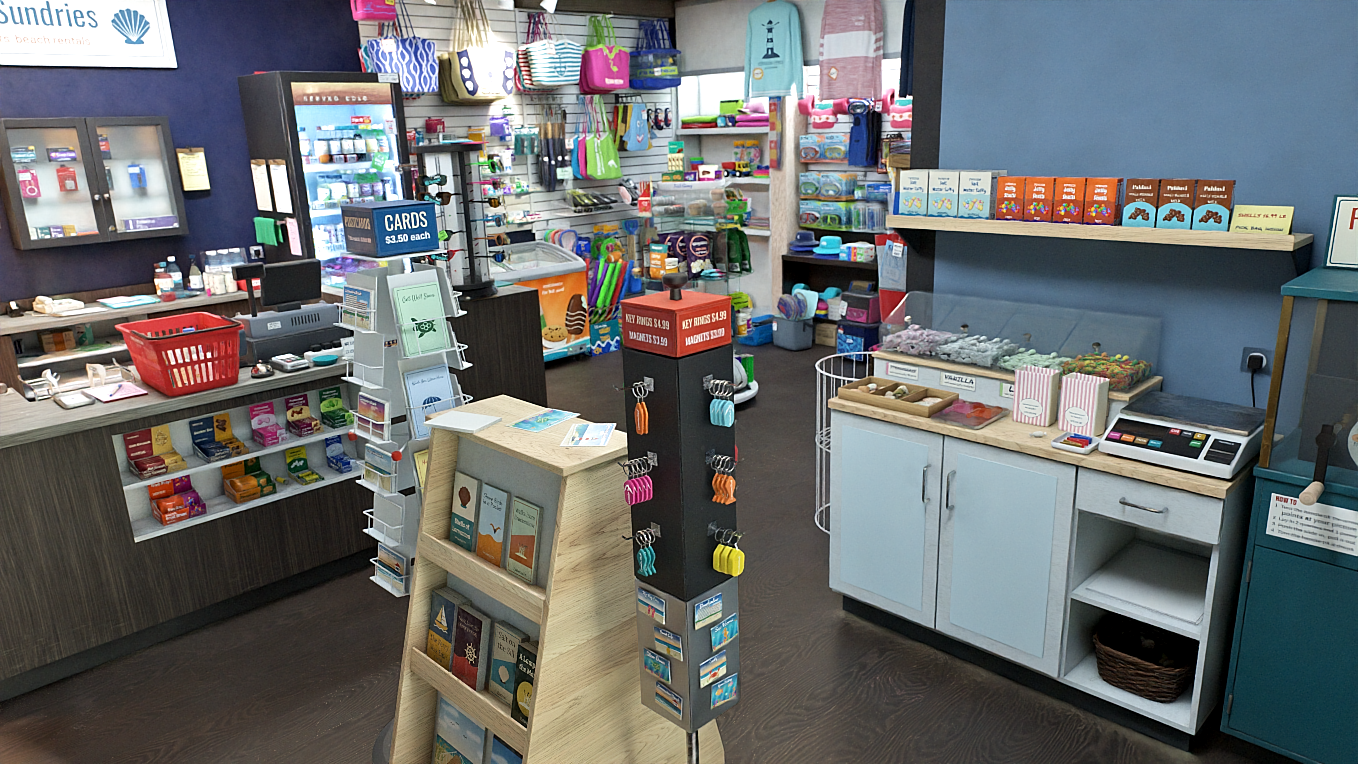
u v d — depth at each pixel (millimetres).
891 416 3058
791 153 7637
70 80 5182
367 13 5492
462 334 4113
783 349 7471
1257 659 2519
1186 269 2829
